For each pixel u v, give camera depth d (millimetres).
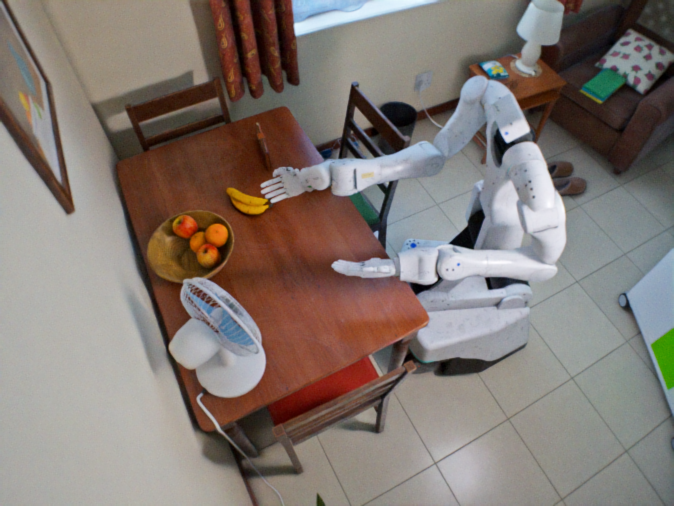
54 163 932
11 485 365
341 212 1718
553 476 1908
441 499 1859
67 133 1227
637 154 2667
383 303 1514
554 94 2626
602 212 2726
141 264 1646
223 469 1484
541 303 2375
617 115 2611
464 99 1409
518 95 2504
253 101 2388
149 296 1534
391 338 1447
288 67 2127
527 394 2109
